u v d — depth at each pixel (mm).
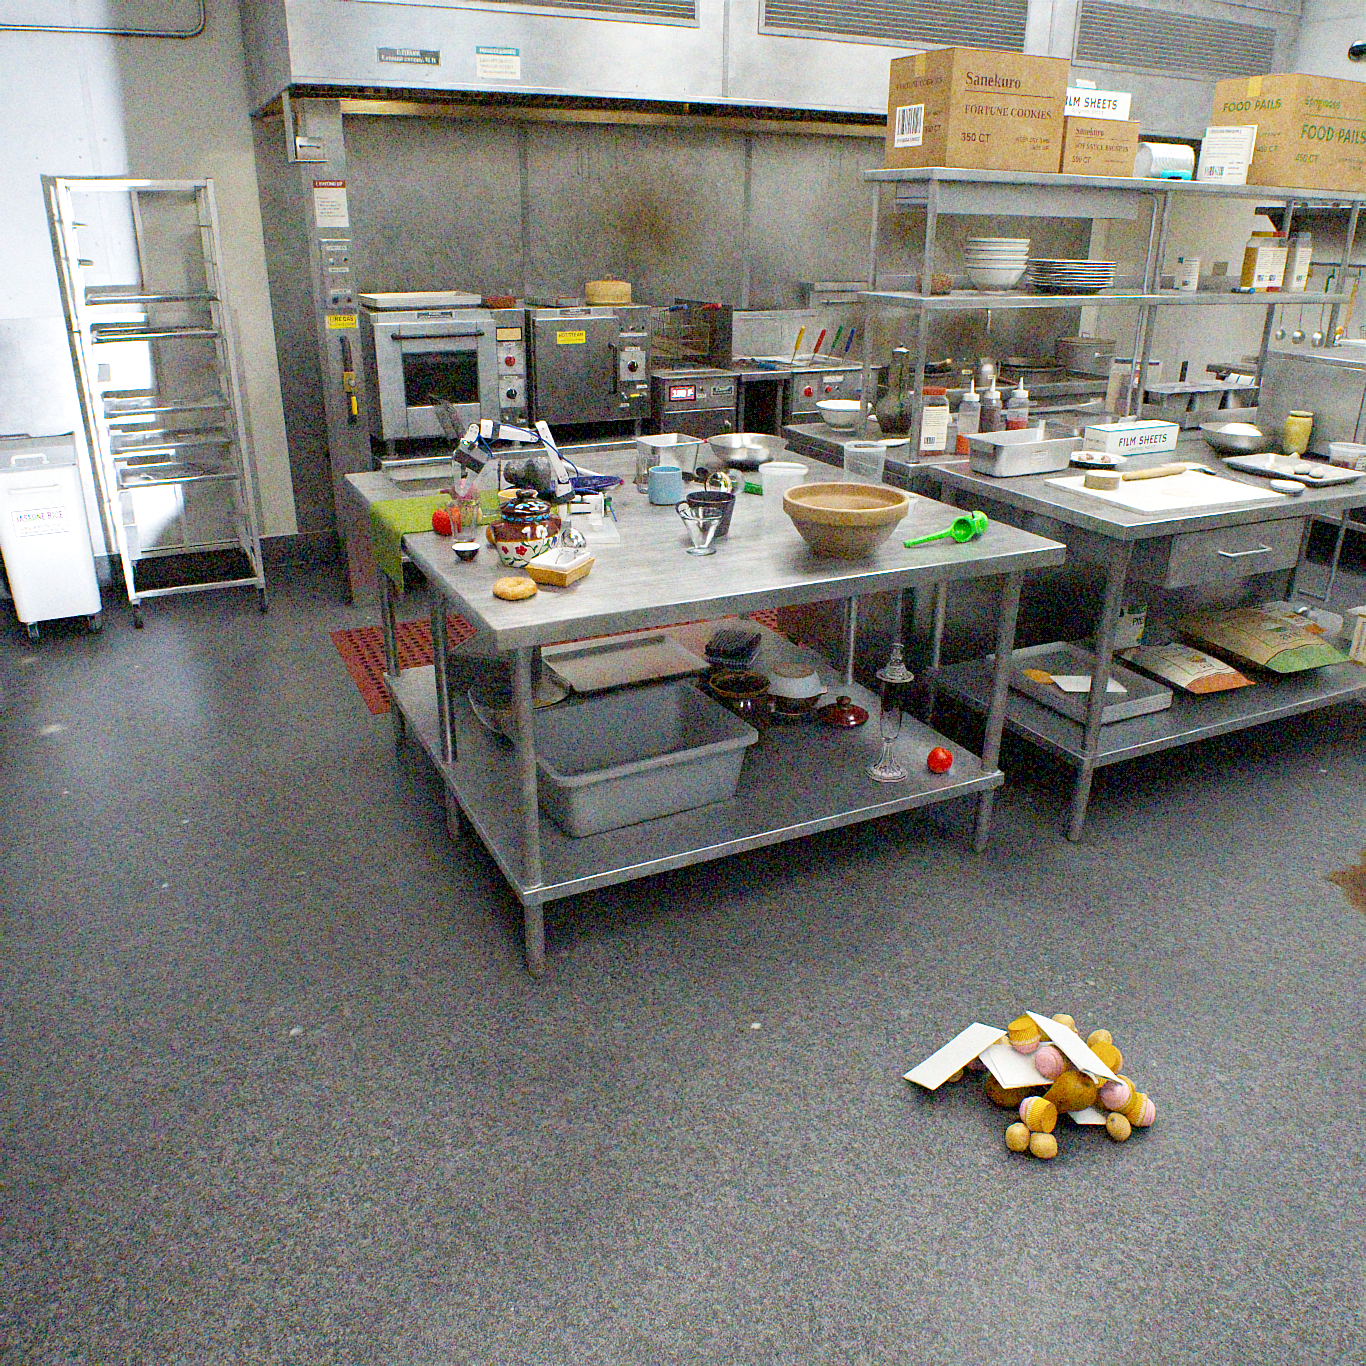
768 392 5586
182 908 2709
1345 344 5656
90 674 4102
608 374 4964
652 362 5586
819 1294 1738
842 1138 2044
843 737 3087
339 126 4146
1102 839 3052
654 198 5576
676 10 4098
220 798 3229
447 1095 2138
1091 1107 2093
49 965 2489
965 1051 2162
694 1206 1898
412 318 4559
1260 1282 1749
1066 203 3300
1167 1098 2136
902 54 4557
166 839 3011
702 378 5172
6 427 4684
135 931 2617
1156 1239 1831
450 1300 1722
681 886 2826
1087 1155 2004
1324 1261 1783
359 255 5068
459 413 4738
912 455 3291
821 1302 1725
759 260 5944
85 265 4099
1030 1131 2059
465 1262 1787
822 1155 2006
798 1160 1995
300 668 4172
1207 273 6322
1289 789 3327
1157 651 3443
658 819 2657
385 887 2808
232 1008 2365
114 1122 2053
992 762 2874
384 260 5123
